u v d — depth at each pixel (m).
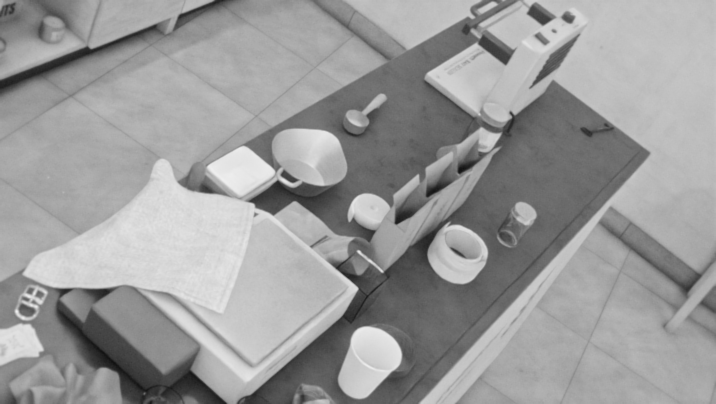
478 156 2.300
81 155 3.356
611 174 2.686
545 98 2.819
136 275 1.770
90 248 1.807
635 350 3.751
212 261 1.811
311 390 1.782
